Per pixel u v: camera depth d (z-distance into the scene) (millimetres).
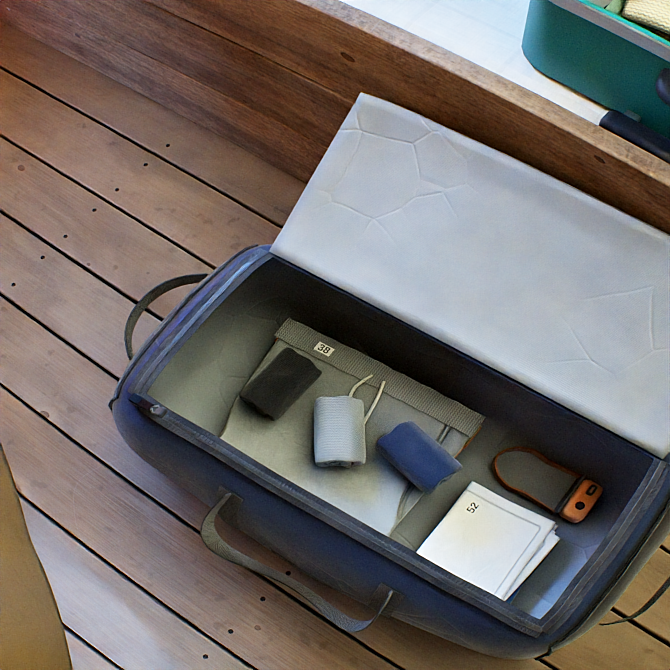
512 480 1141
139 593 1120
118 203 1333
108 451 1193
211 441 905
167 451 931
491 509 1082
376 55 877
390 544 849
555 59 806
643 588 1081
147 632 1101
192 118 1361
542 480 1137
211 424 1188
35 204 1343
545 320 899
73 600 1121
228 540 1140
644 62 728
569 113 797
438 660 1067
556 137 812
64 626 1121
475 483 1094
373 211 945
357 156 938
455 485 1144
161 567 1131
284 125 1182
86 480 1180
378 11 892
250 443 1097
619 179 806
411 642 1078
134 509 1162
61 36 1378
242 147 1343
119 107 1400
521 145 864
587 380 893
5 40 1479
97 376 1233
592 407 893
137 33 1187
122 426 958
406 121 904
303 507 882
